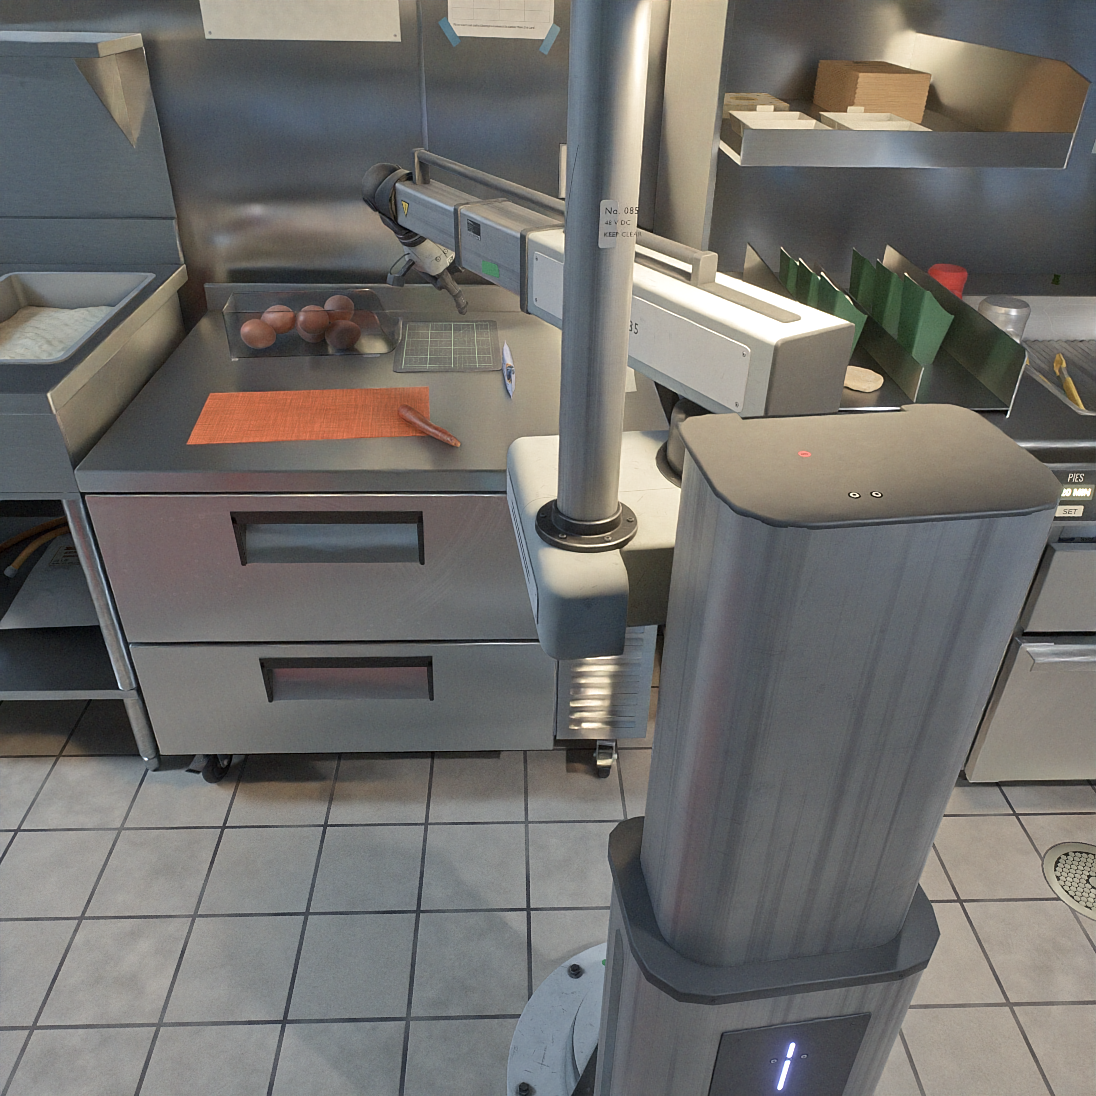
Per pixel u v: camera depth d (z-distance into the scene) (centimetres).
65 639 199.7
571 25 59.0
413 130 200.1
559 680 181.8
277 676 174.3
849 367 154.4
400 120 198.9
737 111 154.8
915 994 159.6
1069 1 184.1
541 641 77.4
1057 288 204.7
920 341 157.6
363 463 150.9
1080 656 160.9
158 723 176.9
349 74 193.8
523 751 206.8
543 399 173.7
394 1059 148.8
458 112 198.4
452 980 160.4
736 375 80.1
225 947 165.0
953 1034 153.8
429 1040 151.5
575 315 68.0
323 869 179.4
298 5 186.3
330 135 200.1
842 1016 85.0
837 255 210.2
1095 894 177.5
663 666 77.0
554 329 206.3
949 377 155.6
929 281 172.8
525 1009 151.4
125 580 158.7
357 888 175.9
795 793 70.4
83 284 202.0
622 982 91.0
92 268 205.8
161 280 199.2
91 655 195.3
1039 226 208.1
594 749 207.7
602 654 77.6
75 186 200.9
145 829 186.9
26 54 166.4
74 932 167.1
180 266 208.4
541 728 181.1
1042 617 159.0
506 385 174.4
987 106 158.7
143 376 189.9
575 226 64.7
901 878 78.7
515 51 192.5
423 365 186.3
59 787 195.8
